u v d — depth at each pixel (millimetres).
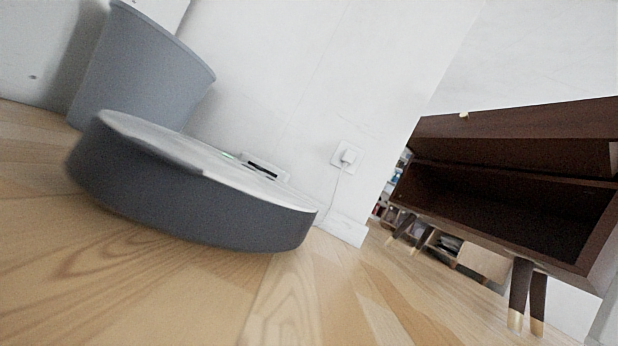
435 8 579
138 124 223
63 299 107
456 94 3089
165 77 383
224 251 205
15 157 208
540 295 703
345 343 168
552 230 794
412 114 570
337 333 174
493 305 870
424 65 575
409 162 942
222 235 169
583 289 682
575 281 607
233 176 194
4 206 148
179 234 158
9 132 253
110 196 155
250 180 224
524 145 543
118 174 156
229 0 569
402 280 463
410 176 960
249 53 566
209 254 188
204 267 168
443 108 3502
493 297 1196
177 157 156
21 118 310
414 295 400
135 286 127
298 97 566
